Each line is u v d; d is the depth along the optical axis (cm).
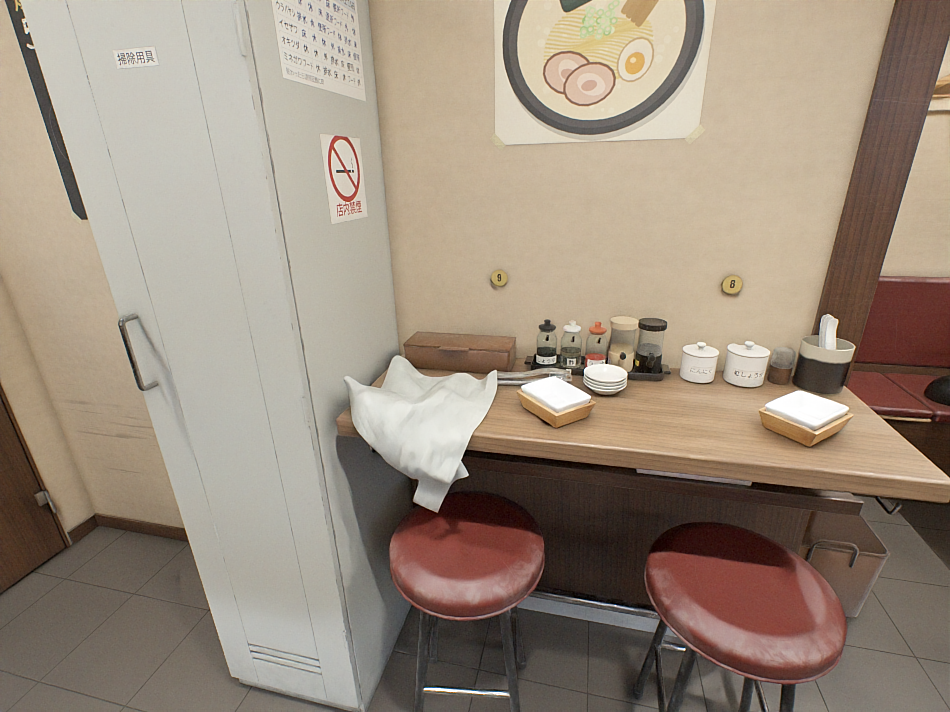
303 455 91.4
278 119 73.9
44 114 128.7
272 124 72.7
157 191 77.8
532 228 109.7
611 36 92.7
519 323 118.8
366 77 100.8
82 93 74.5
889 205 91.3
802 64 87.6
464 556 94.6
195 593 158.6
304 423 88.4
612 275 109.3
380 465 121.0
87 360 159.3
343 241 95.8
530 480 132.4
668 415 90.8
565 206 106.2
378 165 109.0
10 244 148.6
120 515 186.3
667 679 128.4
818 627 78.7
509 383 104.7
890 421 183.3
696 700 123.2
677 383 104.1
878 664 130.9
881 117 86.8
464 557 94.3
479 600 87.0
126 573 167.4
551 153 103.0
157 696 127.3
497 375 104.3
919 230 195.3
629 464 81.3
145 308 87.3
